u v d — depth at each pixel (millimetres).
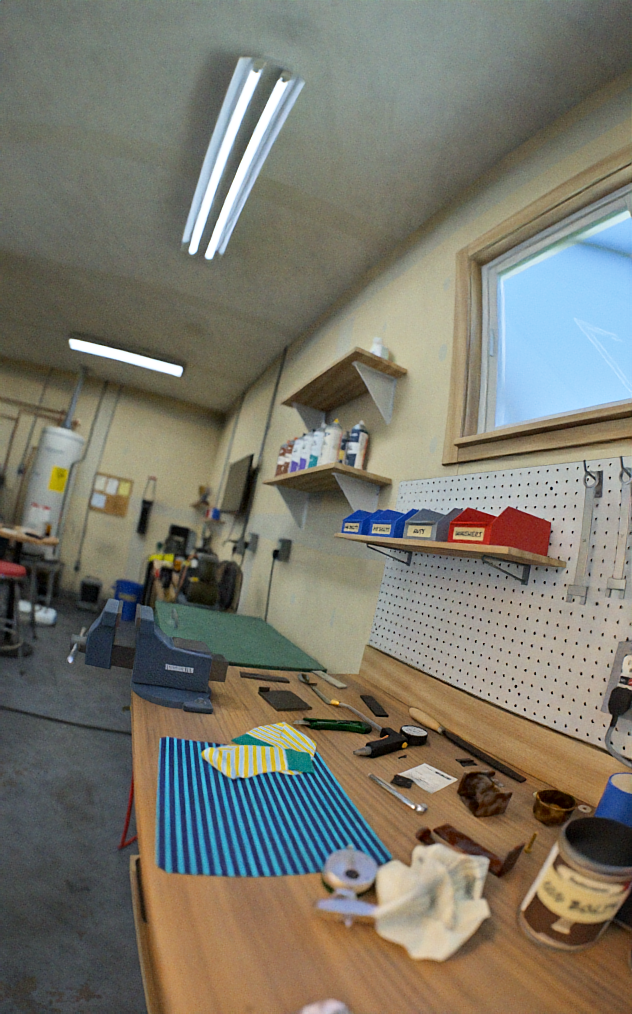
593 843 245
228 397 4469
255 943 198
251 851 331
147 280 2292
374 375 1407
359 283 1978
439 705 840
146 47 703
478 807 429
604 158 582
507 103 749
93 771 1424
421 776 562
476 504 912
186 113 1019
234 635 1436
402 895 253
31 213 1569
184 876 268
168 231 1784
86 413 4432
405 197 1332
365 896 274
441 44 615
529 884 268
